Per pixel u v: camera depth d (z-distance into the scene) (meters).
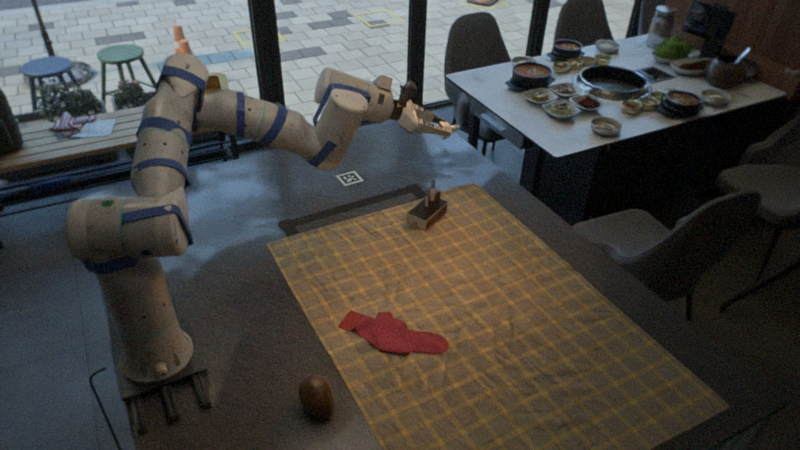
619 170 3.070
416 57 4.151
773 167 2.984
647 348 1.490
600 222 2.615
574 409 1.348
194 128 1.496
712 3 3.346
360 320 1.546
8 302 2.847
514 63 3.186
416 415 1.330
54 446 2.263
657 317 1.574
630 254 2.446
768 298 2.930
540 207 1.953
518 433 1.298
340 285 1.653
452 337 1.510
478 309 1.587
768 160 3.028
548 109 2.782
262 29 3.570
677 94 2.846
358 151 2.216
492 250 1.778
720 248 2.233
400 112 1.671
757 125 3.208
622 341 1.507
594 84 3.139
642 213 2.672
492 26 3.501
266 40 3.616
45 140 3.140
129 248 1.160
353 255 1.753
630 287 1.662
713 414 1.343
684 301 2.906
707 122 3.469
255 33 3.564
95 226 1.141
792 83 2.991
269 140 1.539
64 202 3.218
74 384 2.483
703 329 2.765
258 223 1.869
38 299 2.864
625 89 3.090
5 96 2.935
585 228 2.581
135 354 1.331
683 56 3.285
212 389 1.379
